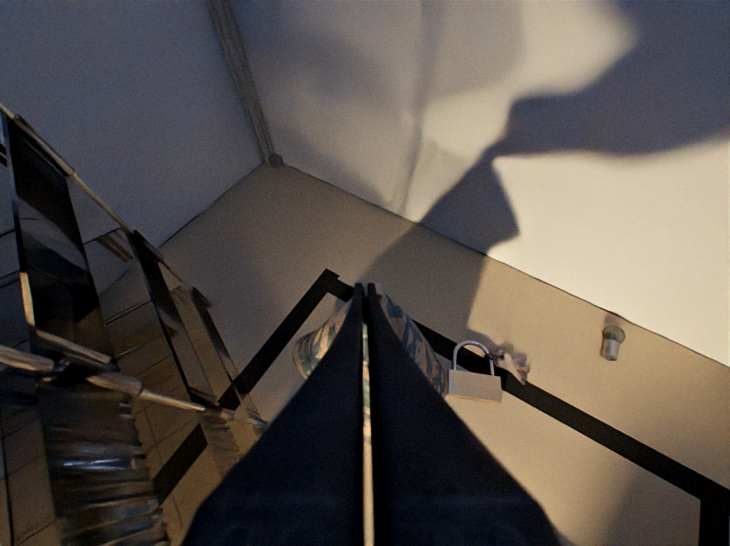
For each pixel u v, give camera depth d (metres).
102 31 0.297
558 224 0.348
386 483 0.051
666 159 0.248
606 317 0.397
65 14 0.270
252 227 0.484
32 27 0.257
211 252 0.458
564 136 0.278
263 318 0.400
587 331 0.387
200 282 0.430
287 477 0.051
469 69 0.280
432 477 0.051
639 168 0.263
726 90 0.202
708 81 0.204
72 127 0.312
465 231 0.438
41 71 0.274
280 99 0.445
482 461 0.054
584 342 0.379
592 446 0.319
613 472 0.306
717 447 0.317
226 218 0.494
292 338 0.386
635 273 0.339
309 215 0.496
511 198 0.356
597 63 0.228
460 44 0.269
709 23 0.185
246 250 0.460
